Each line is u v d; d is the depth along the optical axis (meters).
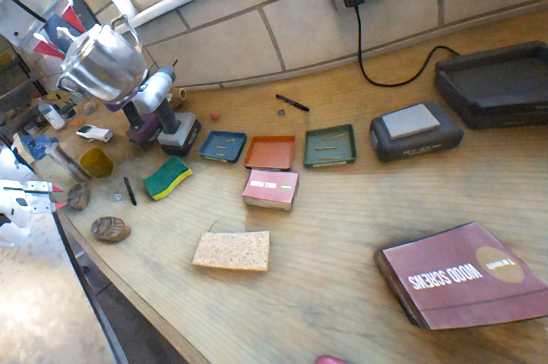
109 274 0.156
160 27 0.646
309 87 0.321
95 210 0.351
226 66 0.541
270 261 0.078
